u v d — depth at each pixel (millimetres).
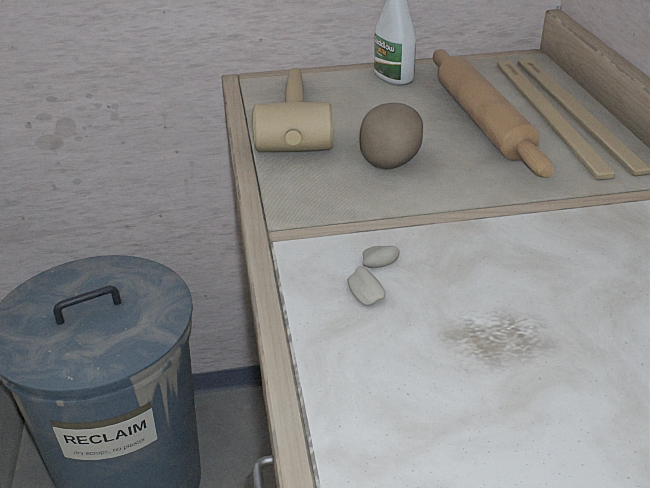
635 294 805
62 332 1259
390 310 791
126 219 1477
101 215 1462
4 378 1226
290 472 628
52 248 1487
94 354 1216
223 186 1471
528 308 789
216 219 1512
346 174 1023
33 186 1402
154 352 1223
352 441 650
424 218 935
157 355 1218
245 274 1604
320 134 1036
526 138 1018
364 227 921
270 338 762
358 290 801
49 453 1320
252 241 901
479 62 1334
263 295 818
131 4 1242
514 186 989
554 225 914
